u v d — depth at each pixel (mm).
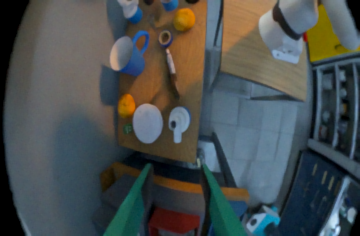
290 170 1098
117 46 286
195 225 242
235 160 1192
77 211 198
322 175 522
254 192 1201
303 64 301
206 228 356
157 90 384
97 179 318
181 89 373
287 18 178
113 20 305
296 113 1016
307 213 591
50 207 95
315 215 453
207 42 1095
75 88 214
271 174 1146
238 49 348
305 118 992
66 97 185
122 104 370
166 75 374
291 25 180
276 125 1081
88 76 258
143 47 347
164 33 349
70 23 137
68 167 193
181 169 490
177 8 340
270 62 333
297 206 805
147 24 361
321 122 810
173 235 280
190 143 388
